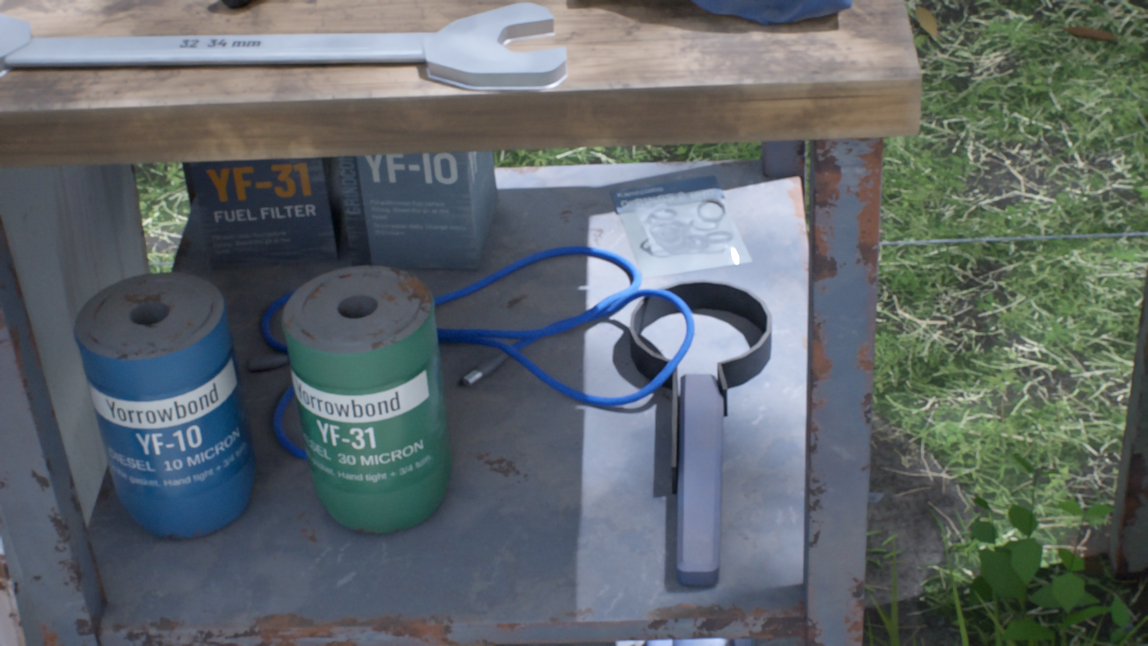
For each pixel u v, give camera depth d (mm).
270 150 993
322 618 1237
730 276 1507
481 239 1541
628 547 1273
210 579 1271
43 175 1355
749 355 1390
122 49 1009
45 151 996
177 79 998
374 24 1034
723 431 1361
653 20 1021
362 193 1501
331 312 1221
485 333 1439
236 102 978
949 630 1830
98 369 1210
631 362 1428
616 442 1358
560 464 1342
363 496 1257
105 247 1523
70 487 1191
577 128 982
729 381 1394
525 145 989
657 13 1027
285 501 1327
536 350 1446
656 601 1233
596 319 1472
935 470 2009
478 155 1524
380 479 1248
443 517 1306
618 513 1300
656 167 1637
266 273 1544
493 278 1513
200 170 1496
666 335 1452
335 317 1217
